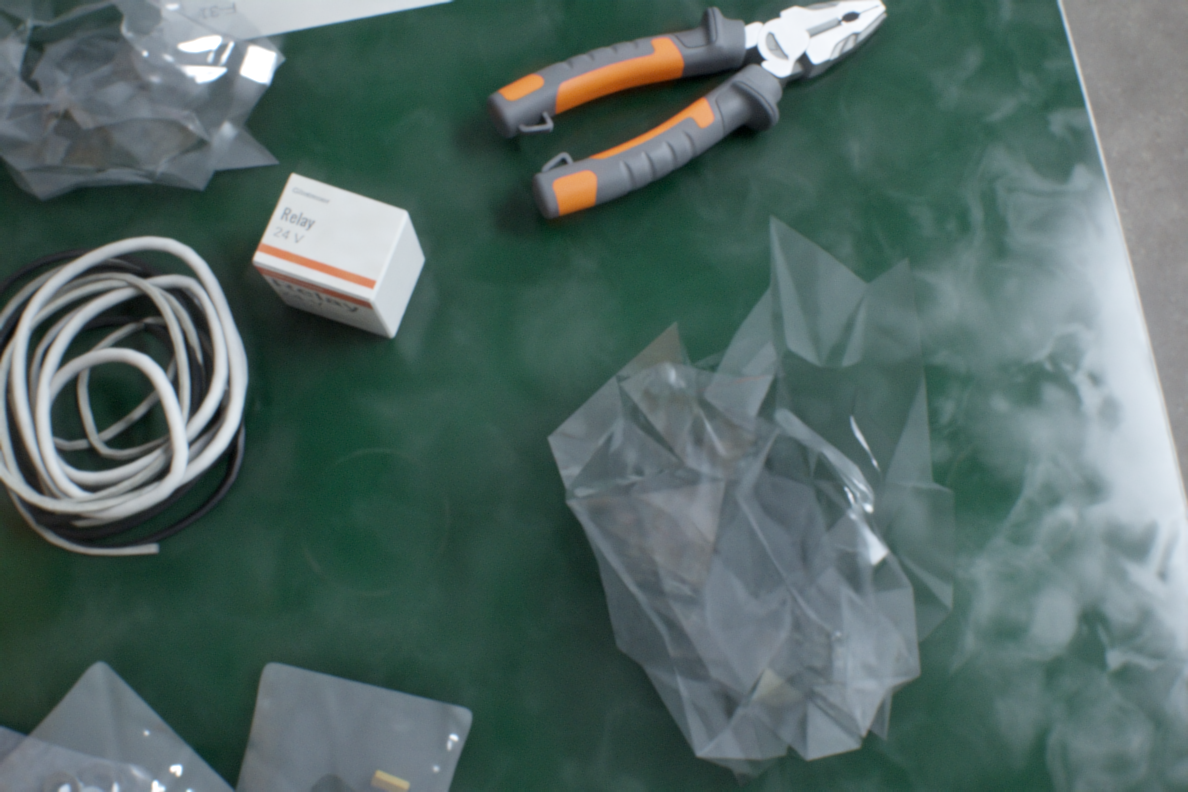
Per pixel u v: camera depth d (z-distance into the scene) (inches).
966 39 20.99
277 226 17.43
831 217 20.04
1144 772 17.79
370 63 20.55
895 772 17.73
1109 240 20.07
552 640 18.11
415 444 18.84
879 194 20.17
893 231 20.00
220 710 17.71
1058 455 19.07
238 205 19.81
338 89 20.41
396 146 20.16
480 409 19.01
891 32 20.98
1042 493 18.90
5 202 19.72
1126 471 19.03
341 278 17.25
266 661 17.92
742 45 19.92
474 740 17.70
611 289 19.60
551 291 19.56
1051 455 19.06
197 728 17.63
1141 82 56.15
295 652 17.96
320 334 19.27
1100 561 18.64
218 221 19.73
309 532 18.44
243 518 18.46
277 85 20.40
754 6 21.04
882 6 20.60
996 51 20.95
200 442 18.10
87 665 17.82
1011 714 17.99
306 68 20.50
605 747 17.72
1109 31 56.83
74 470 17.85
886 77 20.75
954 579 18.51
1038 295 19.77
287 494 18.58
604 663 18.04
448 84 20.49
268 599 18.16
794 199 20.10
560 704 17.87
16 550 18.23
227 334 18.09
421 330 19.33
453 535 18.48
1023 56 20.94
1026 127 20.57
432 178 20.03
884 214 20.08
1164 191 54.68
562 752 17.69
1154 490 18.96
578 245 19.79
